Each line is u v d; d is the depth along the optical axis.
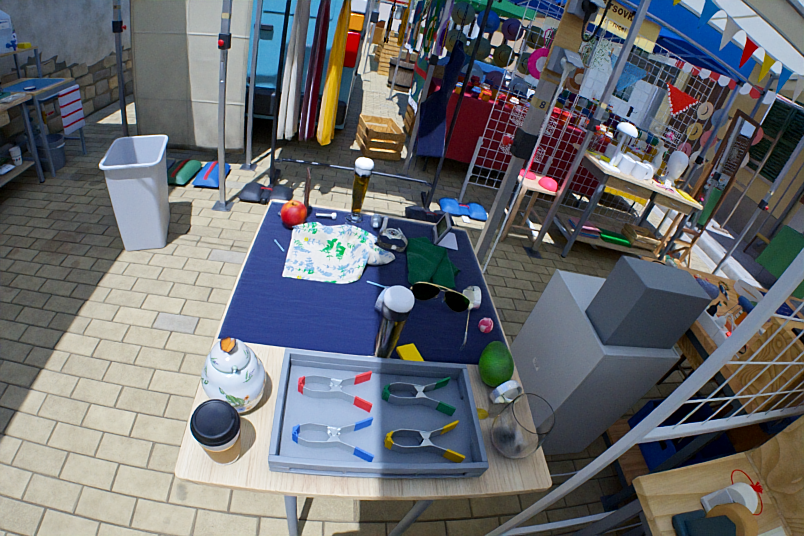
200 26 1.902
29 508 0.730
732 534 0.377
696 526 0.441
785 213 4.089
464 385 0.638
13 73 1.778
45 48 2.015
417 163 3.421
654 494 0.523
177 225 1.922
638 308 0.888
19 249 1.438
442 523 1.103
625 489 1.175
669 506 0.507
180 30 1.889
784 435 0.556
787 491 0.516
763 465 0.585
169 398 1.185
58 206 1.771
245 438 0.510
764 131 4.445
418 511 0.720
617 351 0.970
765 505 0.526
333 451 0.518
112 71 3.022
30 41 1.842
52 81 1.853
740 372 0.834
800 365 0.662
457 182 3.284
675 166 2.521
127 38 3.081
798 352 0.672
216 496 0.986
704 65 2.954
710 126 5.655
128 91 3.444
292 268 0.824
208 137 2.409
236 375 0.478
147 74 2.021
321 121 2.099
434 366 0.649
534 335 1.308
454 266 0.956
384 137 3.138
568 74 0.844
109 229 1.748
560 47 0.798
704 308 0.926
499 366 0.668
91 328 1.274
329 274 0.840
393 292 0.566
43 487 0.791
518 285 2.265
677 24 2.219
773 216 4.342
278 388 0.538
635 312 0.897
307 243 0.905
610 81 1.821
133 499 0.885
